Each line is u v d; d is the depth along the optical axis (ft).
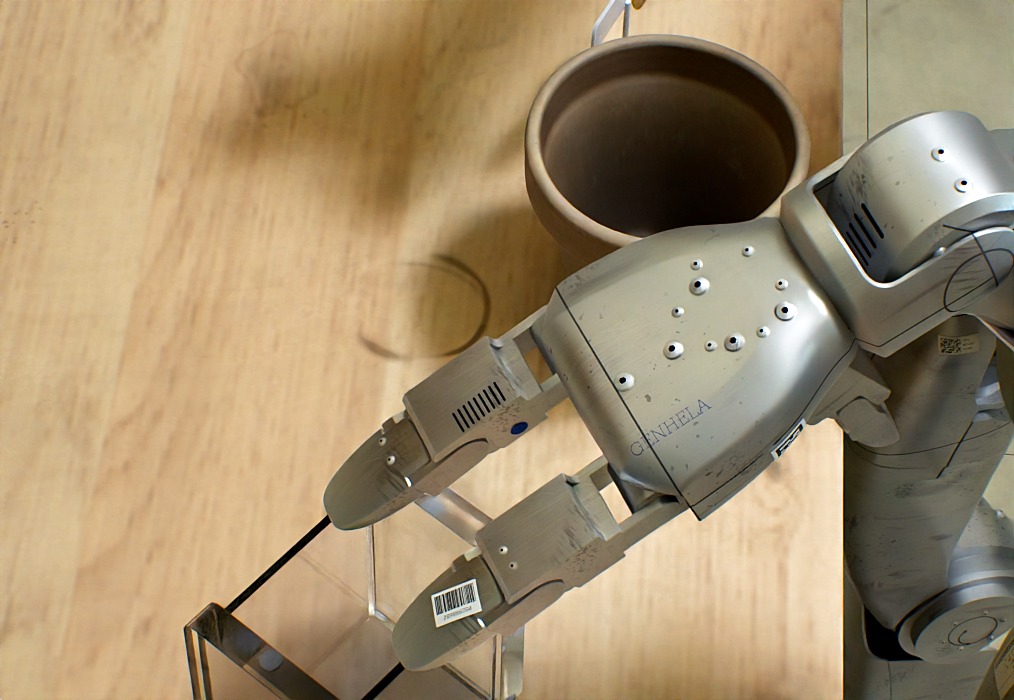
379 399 3.675
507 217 3.872
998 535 5.380
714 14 4.121
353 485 2.915
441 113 3.990
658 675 3.423
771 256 2.761
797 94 4.025
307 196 3.890
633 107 3.697
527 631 3.458
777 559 3.531
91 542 3.528
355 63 4.048
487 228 3.859
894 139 2.740
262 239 3.840
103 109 3.984
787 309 2.726
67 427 3.638
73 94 4.001
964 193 2.694
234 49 4.061
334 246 3.835
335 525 2.923
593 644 3.449
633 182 3.780
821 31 4.104
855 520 5.047
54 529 3.540
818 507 3.581
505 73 4.041
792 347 2.720
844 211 2.771
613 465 2.748
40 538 3.531
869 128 7.778
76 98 3.996
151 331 3.738
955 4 8.083
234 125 3.969
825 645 3.454
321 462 3.611
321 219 3.864
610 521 2.754
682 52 3.645
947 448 4.843
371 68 4.042
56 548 3.522
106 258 3.815
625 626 3.465
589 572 2.785
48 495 3.572
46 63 4.037
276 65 4.043
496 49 4.070
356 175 3.915
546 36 4.088
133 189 3.892
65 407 3.658
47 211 3.864
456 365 2.876
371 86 4.020
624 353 2.771
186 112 3.983
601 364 2.775
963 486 4.997
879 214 2.728
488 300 3.778
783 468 3.618
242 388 3.682
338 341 3.733
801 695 3.409
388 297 3.781
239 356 3.715
